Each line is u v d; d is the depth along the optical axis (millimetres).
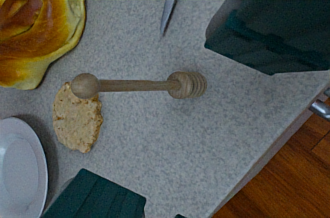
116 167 253
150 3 242
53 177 298
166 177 224
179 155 219
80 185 65
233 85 199
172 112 224
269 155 779
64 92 283
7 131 321
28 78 296
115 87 139
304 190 978
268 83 186
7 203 321
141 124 240
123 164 249
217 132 203
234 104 198
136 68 247
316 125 966
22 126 304
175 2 229
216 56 207
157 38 236
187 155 215
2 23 274
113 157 255
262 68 64
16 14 263
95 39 276
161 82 173
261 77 189
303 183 980
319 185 956
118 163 252
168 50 230
